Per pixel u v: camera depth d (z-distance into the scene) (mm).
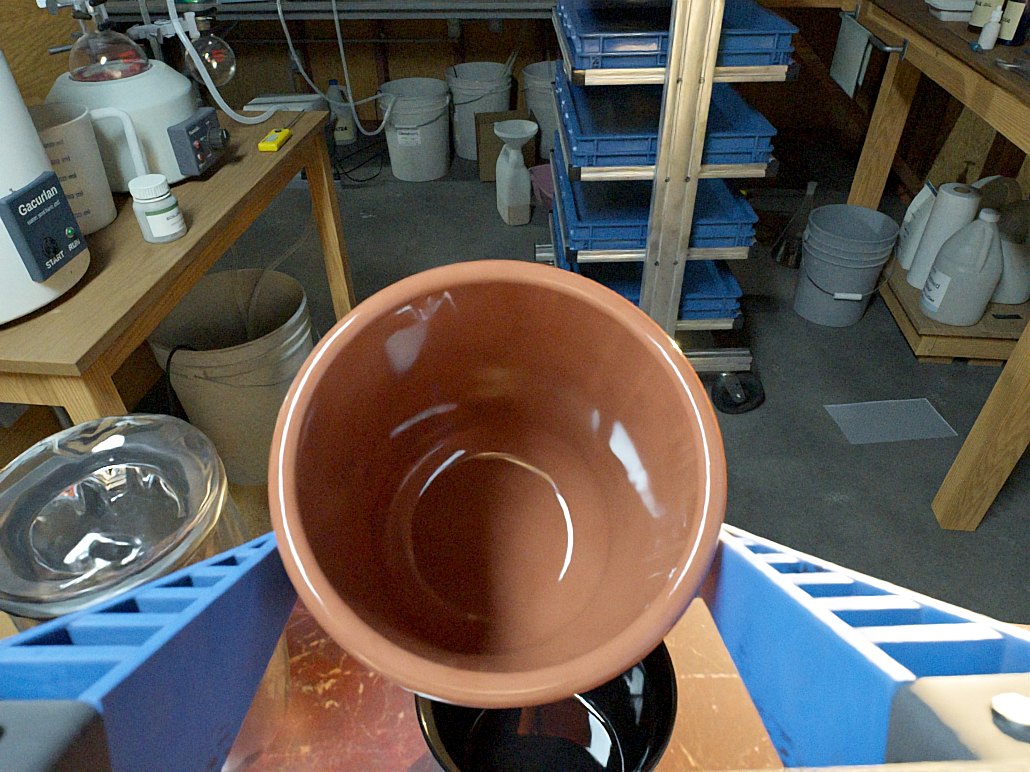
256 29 3305
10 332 714
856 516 1513
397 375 149
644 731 290
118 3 2595
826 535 1475
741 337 2055
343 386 130
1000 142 1945
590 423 169
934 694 64
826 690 80
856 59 1585
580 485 195
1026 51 1169
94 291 776
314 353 121
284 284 1429
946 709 62
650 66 1267
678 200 1369
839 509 1530
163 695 77
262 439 1366
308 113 1261
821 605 87
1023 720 59
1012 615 1312
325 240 1388
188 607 89
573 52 1382
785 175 3000
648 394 135
